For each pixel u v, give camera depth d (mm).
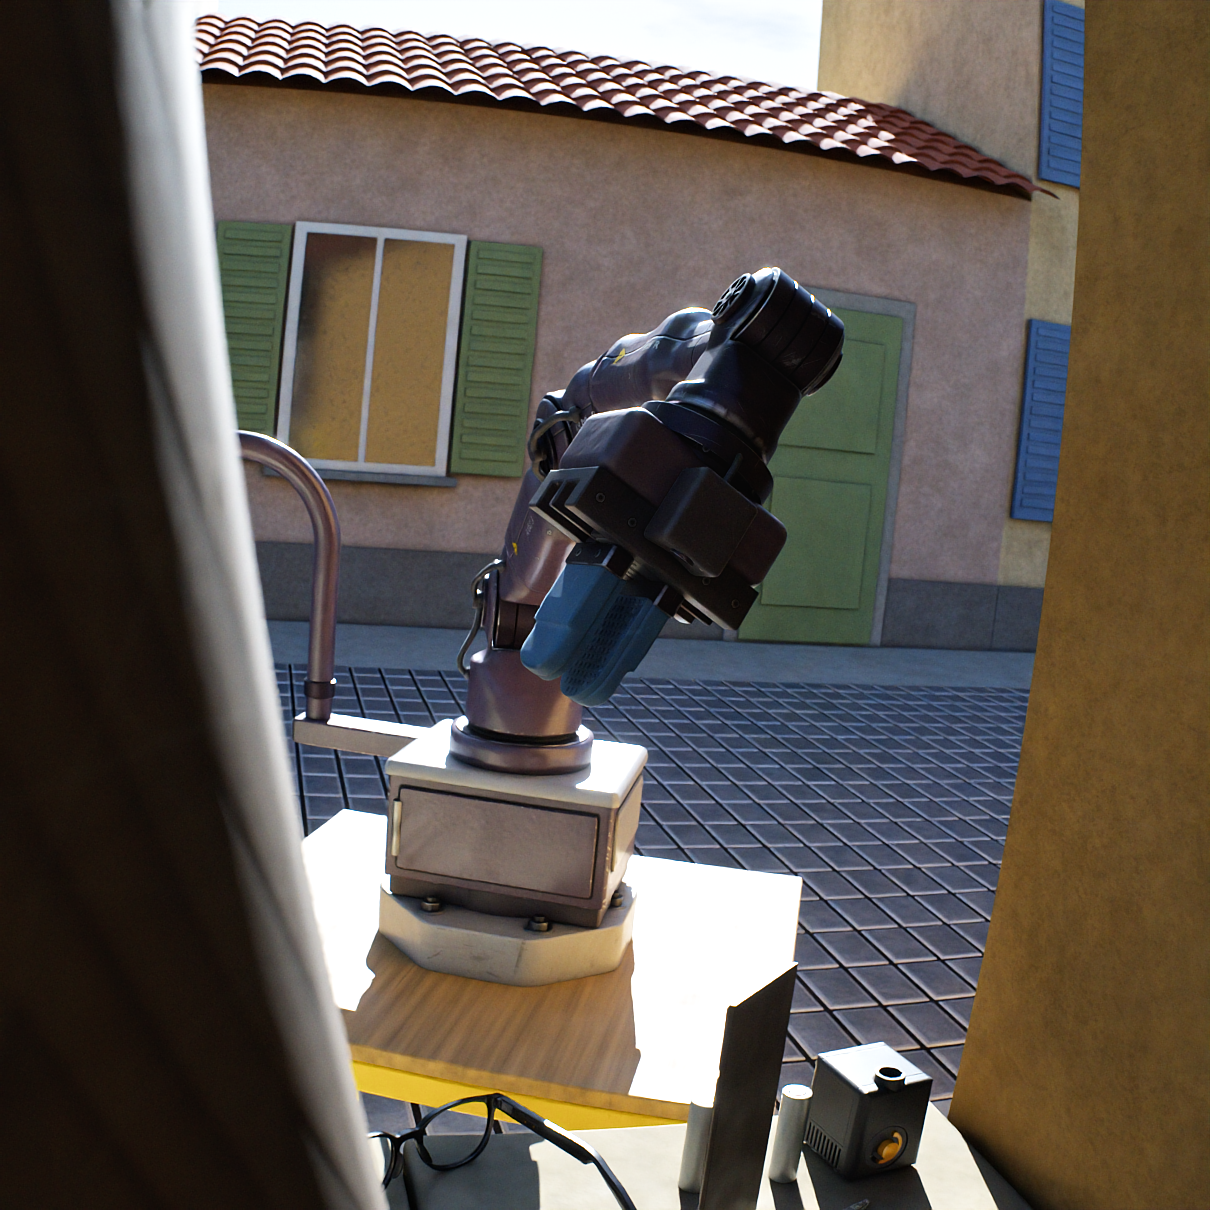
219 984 74
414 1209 713
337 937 1147
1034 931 776
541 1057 963
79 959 60
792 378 585
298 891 90
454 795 1116
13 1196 54
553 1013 1042
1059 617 778
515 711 1125
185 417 73
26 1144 55
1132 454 710
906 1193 739
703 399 565
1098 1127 682
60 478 60
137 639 67
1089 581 749
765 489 571
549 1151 770
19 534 57
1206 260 642
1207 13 623
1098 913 713
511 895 1121
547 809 1102
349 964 1093
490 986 1082
